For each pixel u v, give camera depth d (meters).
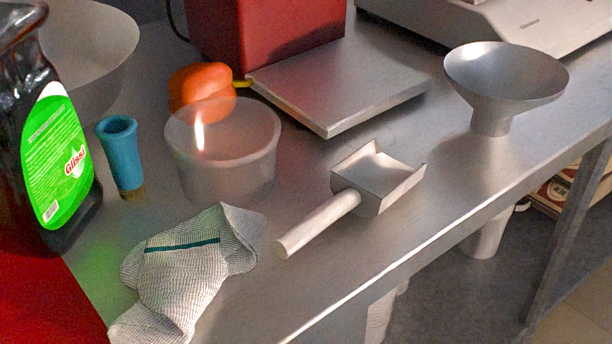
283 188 0.615
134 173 0.577
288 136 0.692
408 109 0.740
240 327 0.475
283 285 0.509
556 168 0.685
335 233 0.561
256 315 0.484
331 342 0.574
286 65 0.776
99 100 0.642
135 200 0.599
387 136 0.692
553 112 0.734
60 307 0.491
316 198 0.602
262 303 0.494
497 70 0.713
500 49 0.714
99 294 0.502
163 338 0.462
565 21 0.825
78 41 0.772
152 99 0.757
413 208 0.590
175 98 0.666
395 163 0.643
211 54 0.810
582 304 1.580
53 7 0.764
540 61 0.693
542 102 0.611
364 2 0.947
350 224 0.571
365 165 0.621
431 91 0.775
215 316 0.483
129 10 0.908
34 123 0.469
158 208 0.589
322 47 0.818
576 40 0.831
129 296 0.500
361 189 0.555
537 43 0.783
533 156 0.661
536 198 1.504
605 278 1.653
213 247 0.529
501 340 1.220
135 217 0.579
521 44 0.771
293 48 0.794
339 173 0.591
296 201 0.598
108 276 0.518
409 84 0.735
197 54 0.859
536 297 1.189
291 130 0.702
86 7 0.757
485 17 0.777
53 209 0.510
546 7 0.824
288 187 0.616
